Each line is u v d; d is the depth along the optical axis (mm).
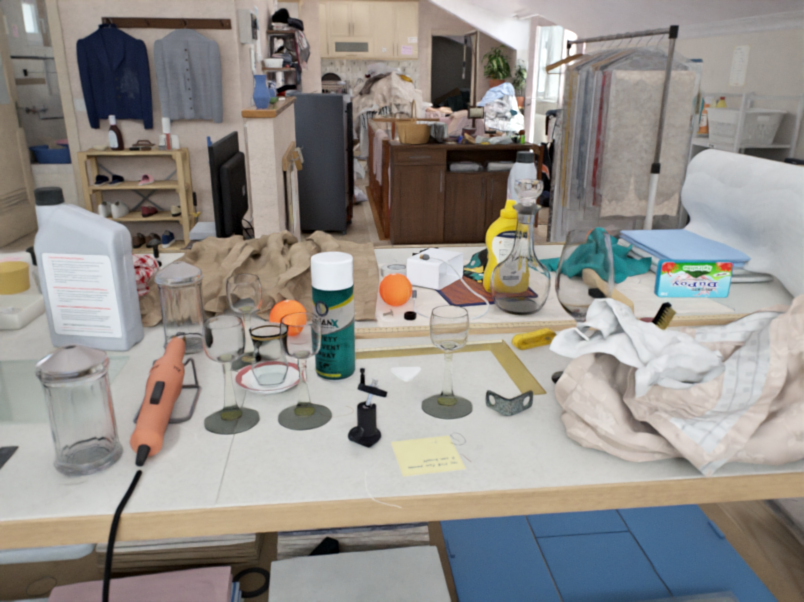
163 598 1201
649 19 5929
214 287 1306
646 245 1547
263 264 1536
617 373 849
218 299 1206
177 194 4947
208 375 993
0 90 5202
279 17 6902
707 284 1343
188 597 1203
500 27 10453
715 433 741
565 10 6966
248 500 705
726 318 1214
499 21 10422
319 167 5433
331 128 5325
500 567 1497
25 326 1178
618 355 776
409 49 11288
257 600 1405
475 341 1115
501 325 1173
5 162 5245
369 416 795
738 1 4568
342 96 5239
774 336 836
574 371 798
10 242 5276
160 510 690
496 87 10581
